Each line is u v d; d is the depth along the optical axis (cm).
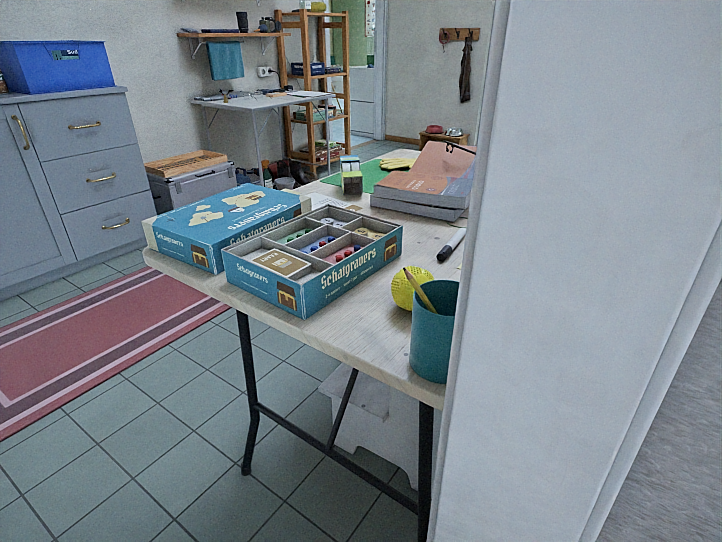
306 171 354.3
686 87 16.8
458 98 423.8
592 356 23.6
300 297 60.7
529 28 19.1
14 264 198.3
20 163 189.4
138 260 235.2
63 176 203.6
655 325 21.0
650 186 18.8
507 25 19.6
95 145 211.0
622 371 23.0
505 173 22.3
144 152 272.1
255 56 319.5
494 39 20.8
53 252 210.1
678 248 19.2
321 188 114.4
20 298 202.1
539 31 18.9
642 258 20.2
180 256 77.6
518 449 29.5
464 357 29.0
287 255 69.4
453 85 421.5
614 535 40.2
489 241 24.4
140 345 171.1
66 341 173.5
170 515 111.9
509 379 27.5
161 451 128.8
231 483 119.7
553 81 19.4
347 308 65.1
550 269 23.0
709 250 19.2
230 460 126.0
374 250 72.2
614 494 27.5
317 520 110.6
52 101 191.8
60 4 216.7
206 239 72.9
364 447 122.5
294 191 112.1
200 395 148.4
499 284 25.2
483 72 401.1
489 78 21.7
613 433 24.8
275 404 144.7
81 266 224.9
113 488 118.5
